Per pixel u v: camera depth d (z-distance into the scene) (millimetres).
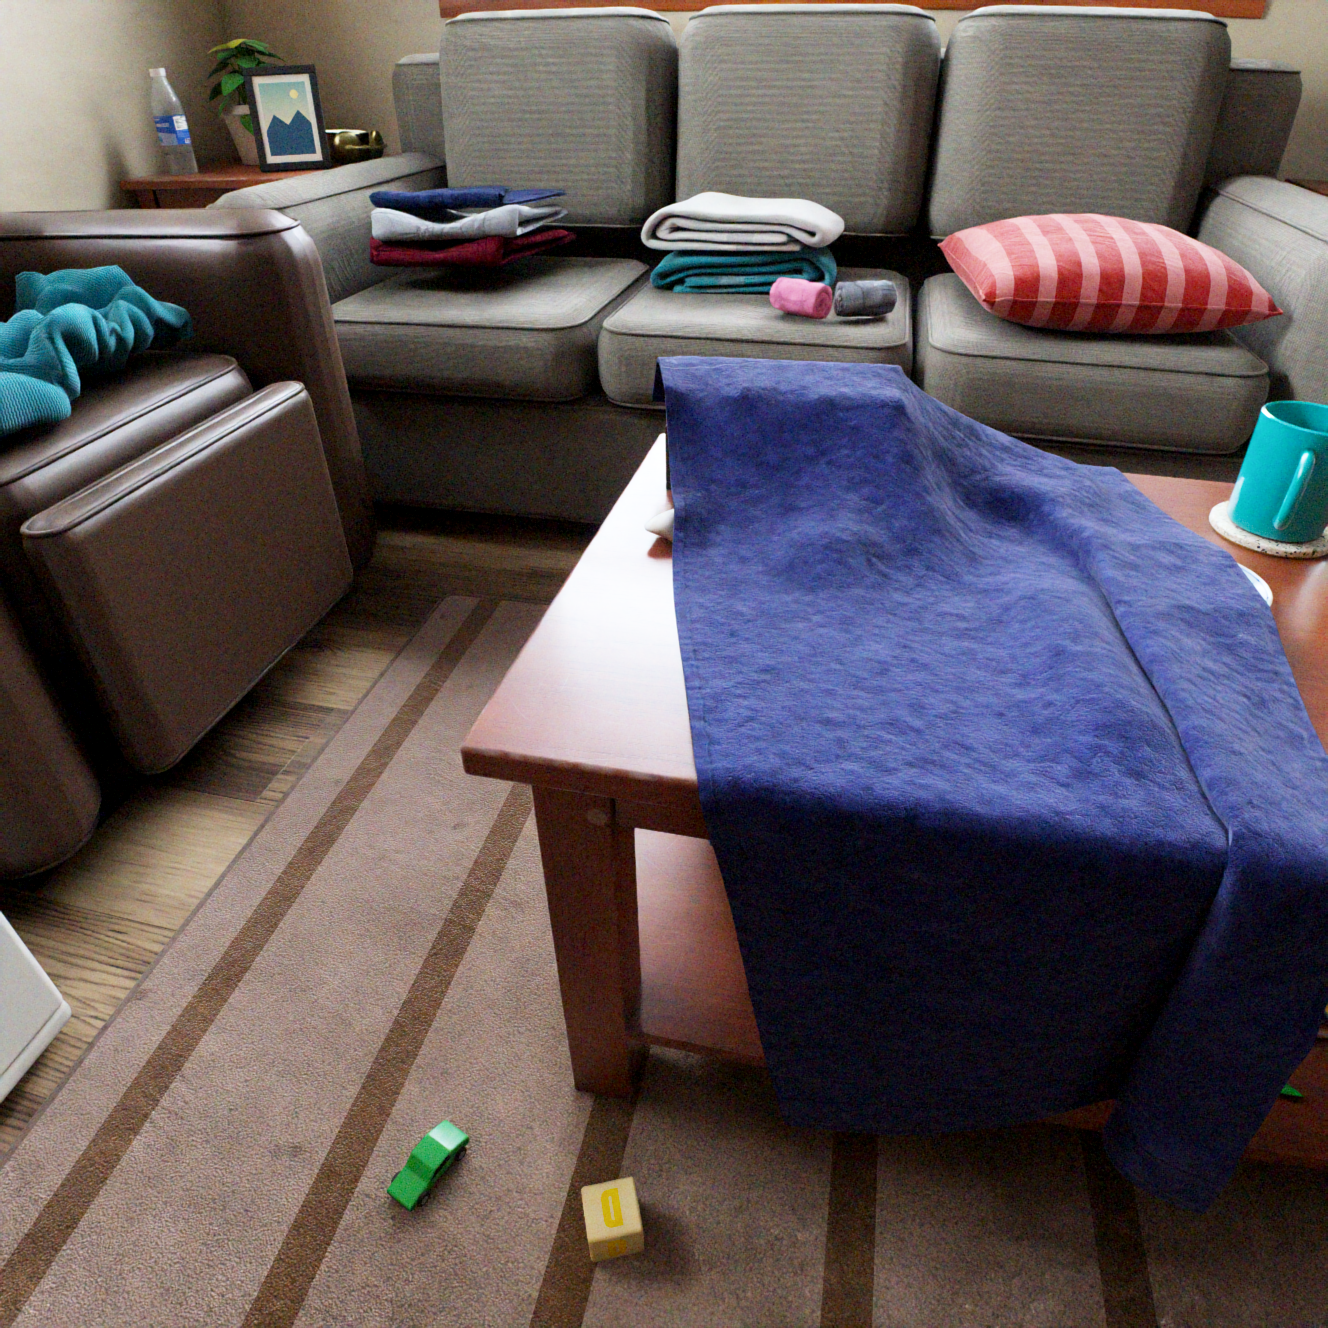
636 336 1344
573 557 1643
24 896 990
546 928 951
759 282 1476
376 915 966
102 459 944
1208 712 506
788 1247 691
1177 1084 521
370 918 963
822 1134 766
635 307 1417
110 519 876
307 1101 792
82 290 1080
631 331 1341
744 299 1459
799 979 565
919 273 1839
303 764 1177
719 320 1345
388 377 1469
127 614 913
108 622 891
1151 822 454
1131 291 1198
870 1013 576
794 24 1543
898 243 1815
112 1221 703
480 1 1904
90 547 855
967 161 1584
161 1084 803
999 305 1222
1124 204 1551
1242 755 479
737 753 506
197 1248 688
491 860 1032
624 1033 725
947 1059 586
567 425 1487
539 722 539
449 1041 842
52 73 1640
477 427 1527
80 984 895
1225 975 464
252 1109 785
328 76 2073
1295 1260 669
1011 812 464
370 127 2123
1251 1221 694
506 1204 719
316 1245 692
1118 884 456
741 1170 741
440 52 1717
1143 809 460
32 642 919
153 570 941
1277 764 484
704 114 1642
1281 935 440
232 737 1224
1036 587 628
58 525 830
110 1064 818
